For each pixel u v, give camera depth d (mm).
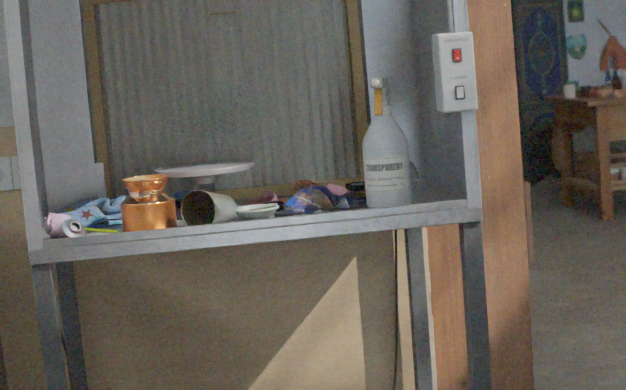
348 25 3008
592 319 5258
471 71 2502
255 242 2521
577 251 6827
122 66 2967
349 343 3272
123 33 2945
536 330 5159
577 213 8154
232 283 3213
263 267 3218
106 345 3189
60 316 3165
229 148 3013
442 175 2875
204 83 2997
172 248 2501
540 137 9071
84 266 3158
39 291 2486
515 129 3416
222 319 3220
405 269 3267
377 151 2642
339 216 2537
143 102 2986
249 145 3014
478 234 2590
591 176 8164
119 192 2998
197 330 3215
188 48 2970
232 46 2994
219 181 3020
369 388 3293
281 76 3017
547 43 9013
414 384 3308
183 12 2959
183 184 3025
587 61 9314
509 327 3482
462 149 2665
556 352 4786
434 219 2564
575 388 4290
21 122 2432
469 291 2602
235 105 2999
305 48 3015
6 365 3161
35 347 3166
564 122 8404
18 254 3132
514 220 3446
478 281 2602
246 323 3230
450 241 3430
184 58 2986
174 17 2953
